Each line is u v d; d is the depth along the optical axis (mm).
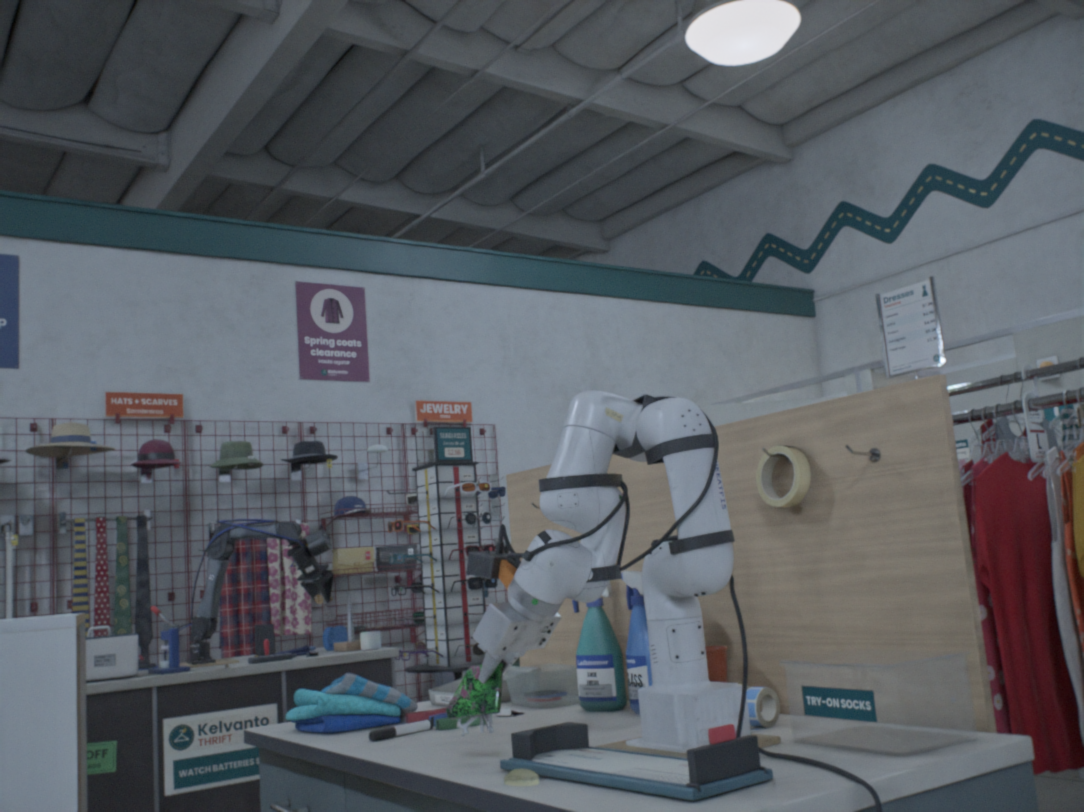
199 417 5392
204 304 5510
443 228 10345
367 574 5710
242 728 3263
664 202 9557
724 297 7622
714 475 1432
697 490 1415
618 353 7015
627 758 1367
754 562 1806
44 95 7374
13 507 4845
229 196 9455
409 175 9018
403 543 5903
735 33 5123
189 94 7614
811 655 1696
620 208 10010
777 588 1760
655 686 1491
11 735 1399
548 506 1457
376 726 1979
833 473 1666
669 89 7725
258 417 5565
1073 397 2440
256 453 5525
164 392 5316
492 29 6811
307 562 3492
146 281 5363
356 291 6009
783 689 1744
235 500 5420
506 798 1283
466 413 6232
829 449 1674
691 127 7784
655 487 2030
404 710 2014
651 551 1450
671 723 1429
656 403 1479
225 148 7360
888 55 7270
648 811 1130
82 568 4818
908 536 1546
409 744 1736
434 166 8784
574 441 1478
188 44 6816
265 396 5606
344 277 5988
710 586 1414
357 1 6307
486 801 1322
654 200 9676
